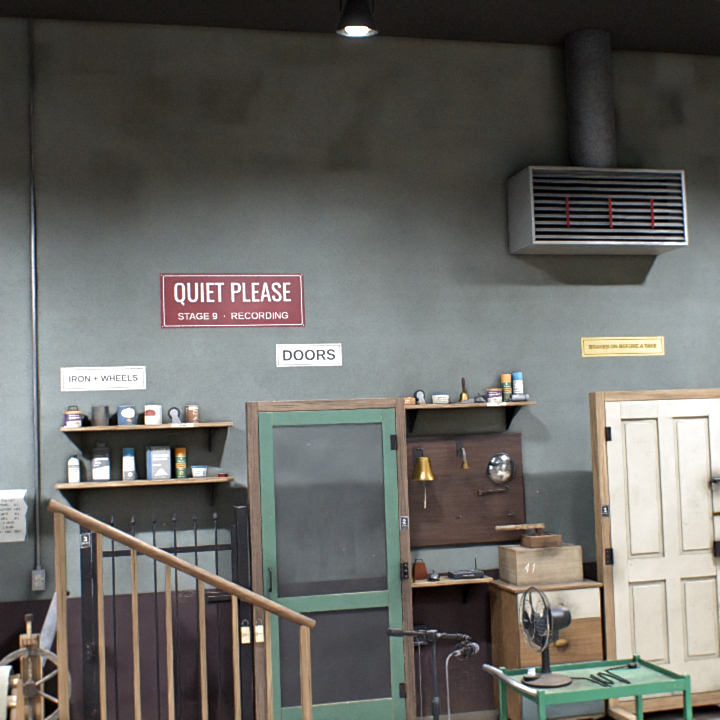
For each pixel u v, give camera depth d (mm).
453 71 7144
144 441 6501
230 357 6660
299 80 6888
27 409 6353
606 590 6596
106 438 6449
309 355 6778
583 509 7145
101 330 6486
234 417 6640
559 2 6570
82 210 6509
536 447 7096
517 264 7155
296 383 6746
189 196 6669
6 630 6232
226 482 6600
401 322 6937
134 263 6561
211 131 6730
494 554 6976
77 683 6305
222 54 6781
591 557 7135
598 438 6653
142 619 6419
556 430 7138
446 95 7120
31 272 6413
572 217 6836
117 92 6608
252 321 6704
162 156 6647
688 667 6697
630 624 6633
